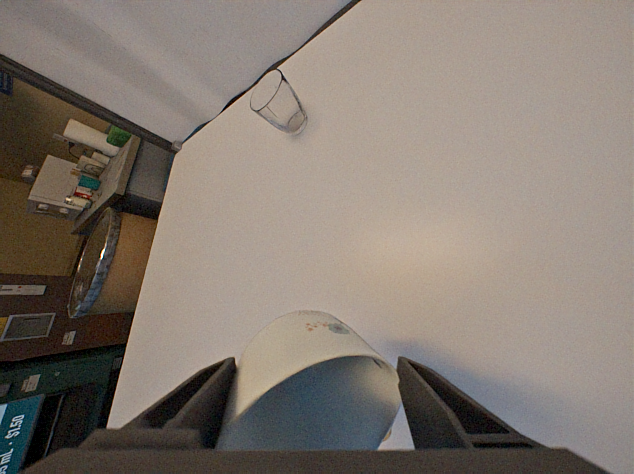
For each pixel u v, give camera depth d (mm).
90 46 496
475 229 203
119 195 1049
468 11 263
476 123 226
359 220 279
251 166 472
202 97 615
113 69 556
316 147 363
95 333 1790
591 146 171
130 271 969
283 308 316
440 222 222
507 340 171
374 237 261
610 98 171
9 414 1353
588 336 148
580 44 191
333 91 374
